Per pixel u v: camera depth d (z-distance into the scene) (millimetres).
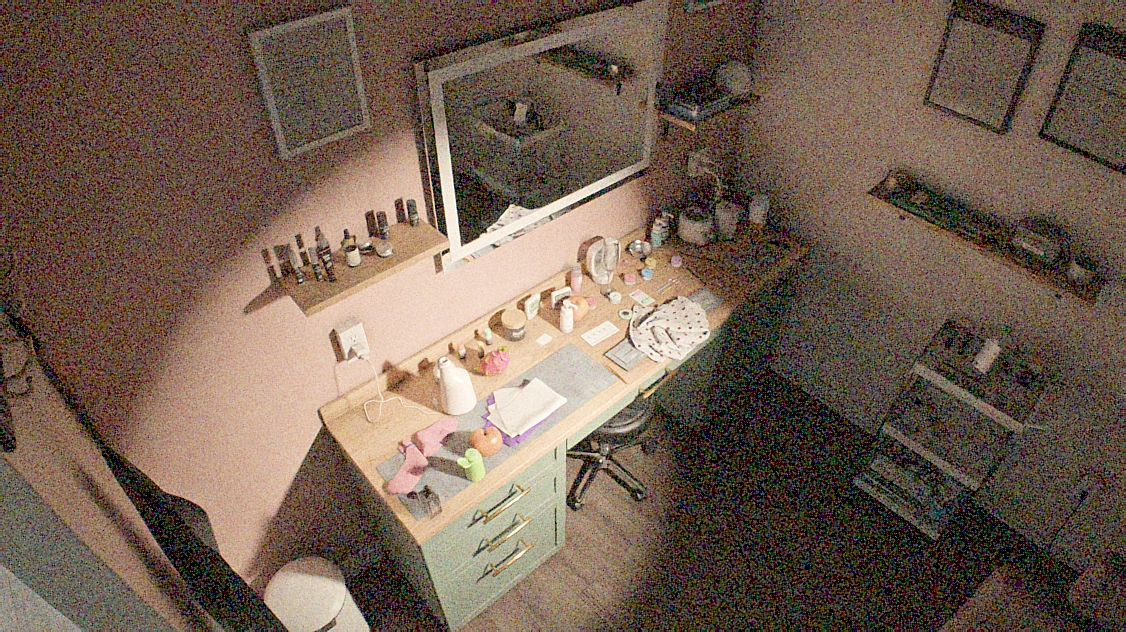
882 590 2188
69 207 1071
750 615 2145
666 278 2313
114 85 1029
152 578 1139
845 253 2480
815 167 2410
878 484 2394
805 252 2435
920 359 1994
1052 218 1802
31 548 792
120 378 1307
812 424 2794
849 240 2439
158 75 1076
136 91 1062
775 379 3004
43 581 829
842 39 2086
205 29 1094
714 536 2389
